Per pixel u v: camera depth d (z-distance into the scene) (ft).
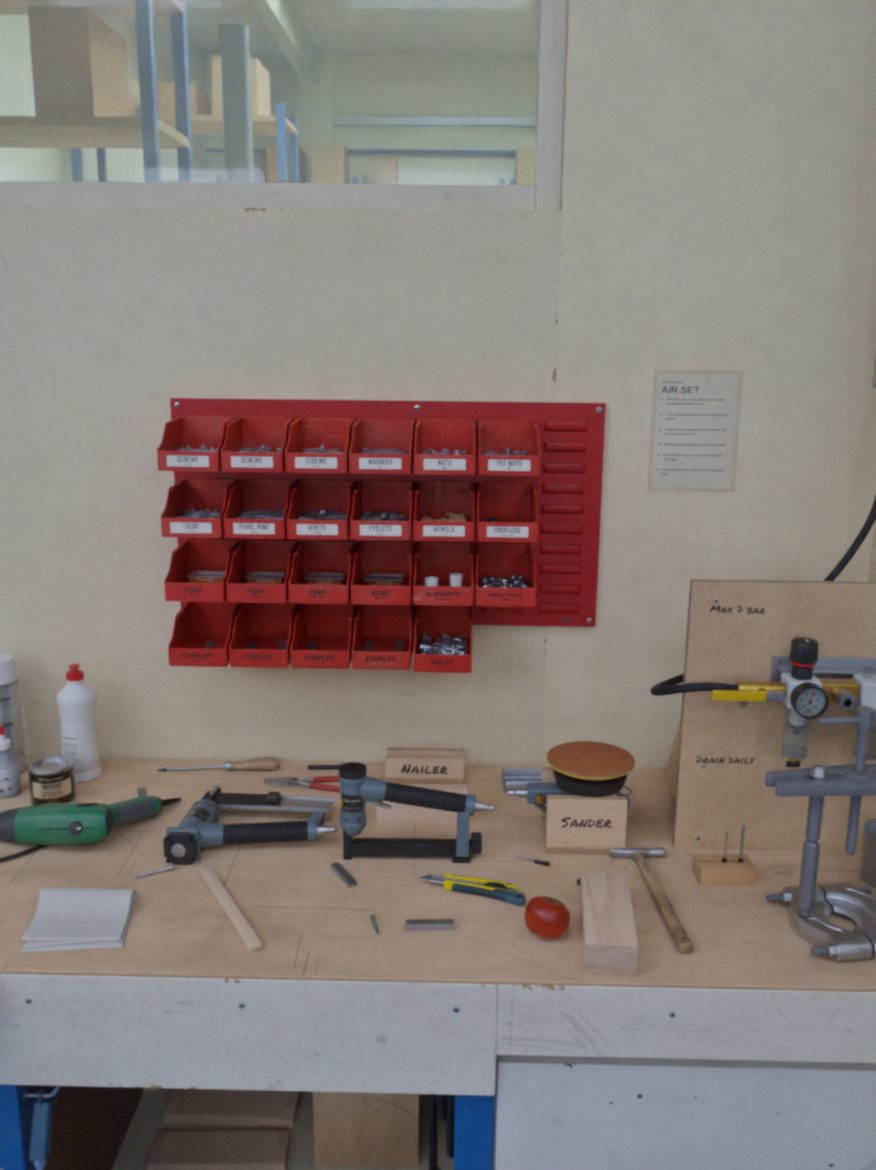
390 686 6.913
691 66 5.988
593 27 5.950
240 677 6.919
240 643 6.516
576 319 6.333
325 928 5.131
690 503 6.585
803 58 5.966
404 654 6.219
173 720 7.000
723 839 5.918
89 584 6.788
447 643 6.564
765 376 6.391
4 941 4.999
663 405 6.440
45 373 6.472
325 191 6.281
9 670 6.629
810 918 5.084
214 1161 6.719
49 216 6.252
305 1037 4.830
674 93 6.023
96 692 6.964
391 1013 4.790
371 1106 6.688
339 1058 4.853
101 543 6.722
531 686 6.894
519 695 6.910
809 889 5.051
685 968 4.845
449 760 6.671
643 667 6.847
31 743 7.060
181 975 4.769
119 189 6.301
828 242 6.200
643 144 6.092
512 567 6.622
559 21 6.035
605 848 5.850
